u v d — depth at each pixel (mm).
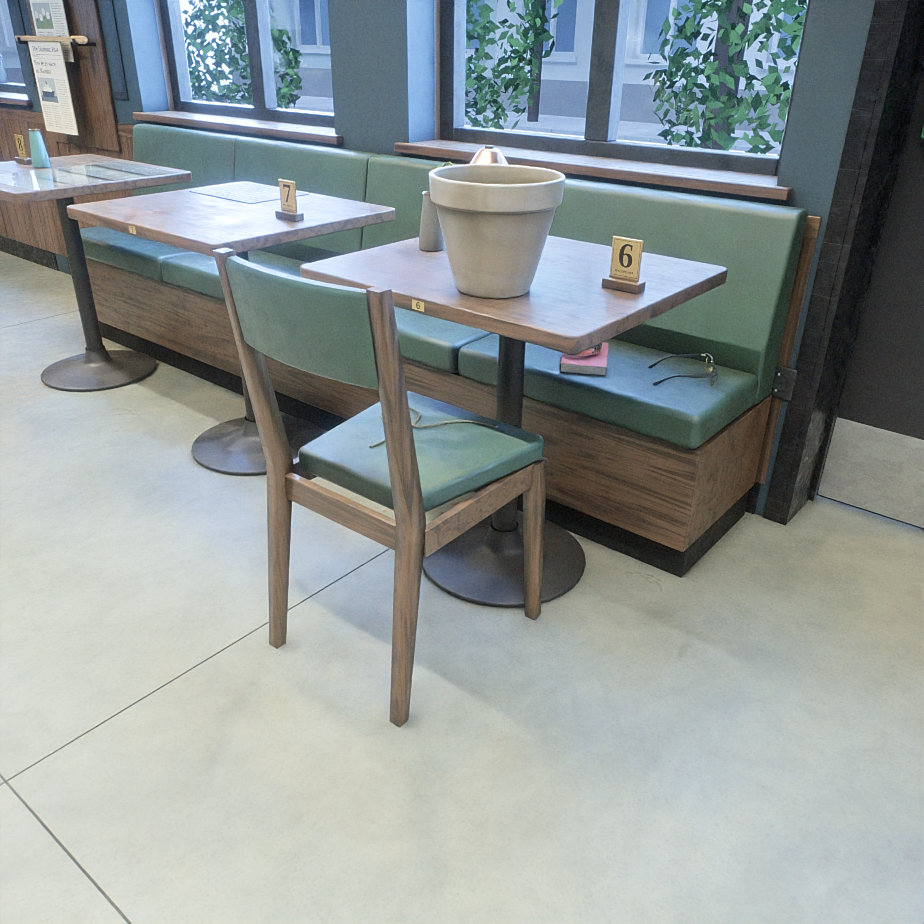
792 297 2020
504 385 1842
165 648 1767
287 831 1366
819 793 1449
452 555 2056
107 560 2058
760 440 2157
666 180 2092
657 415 1831
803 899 1270
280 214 2147
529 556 1791
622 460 1961
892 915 1249
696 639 1817
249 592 1948
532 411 2087
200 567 2036
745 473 2143
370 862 1317
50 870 1297
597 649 1783
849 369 2199
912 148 1928
